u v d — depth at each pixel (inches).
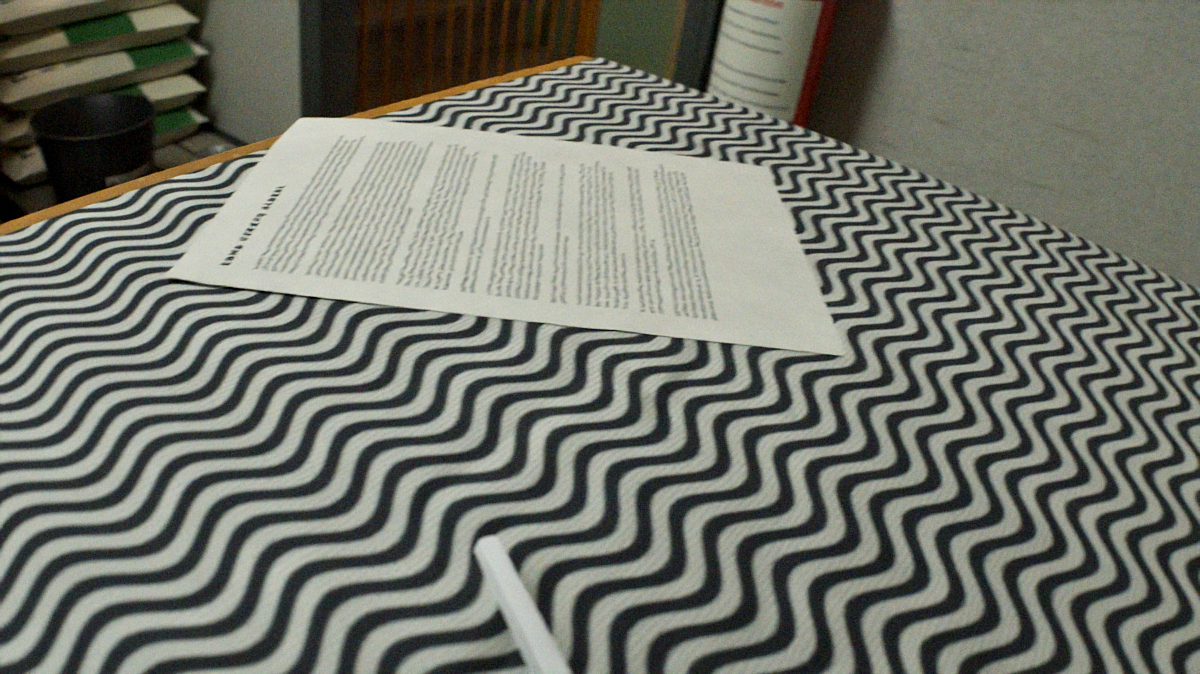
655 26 112.62
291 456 11.00
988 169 45.60
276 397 11.92
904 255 18.43
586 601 9.73
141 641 8.35
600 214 17.97
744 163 21.58
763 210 19.28
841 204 20.27
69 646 8.10
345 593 9.34
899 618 10.01
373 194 17.46
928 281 17.56
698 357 14.13
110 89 78.31
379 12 105.61
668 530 10.83
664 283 15.95
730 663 9.23
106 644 8.22
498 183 18.63
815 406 13.42
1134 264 20.10
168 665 8.18
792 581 10.35
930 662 9.49
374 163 18.72
